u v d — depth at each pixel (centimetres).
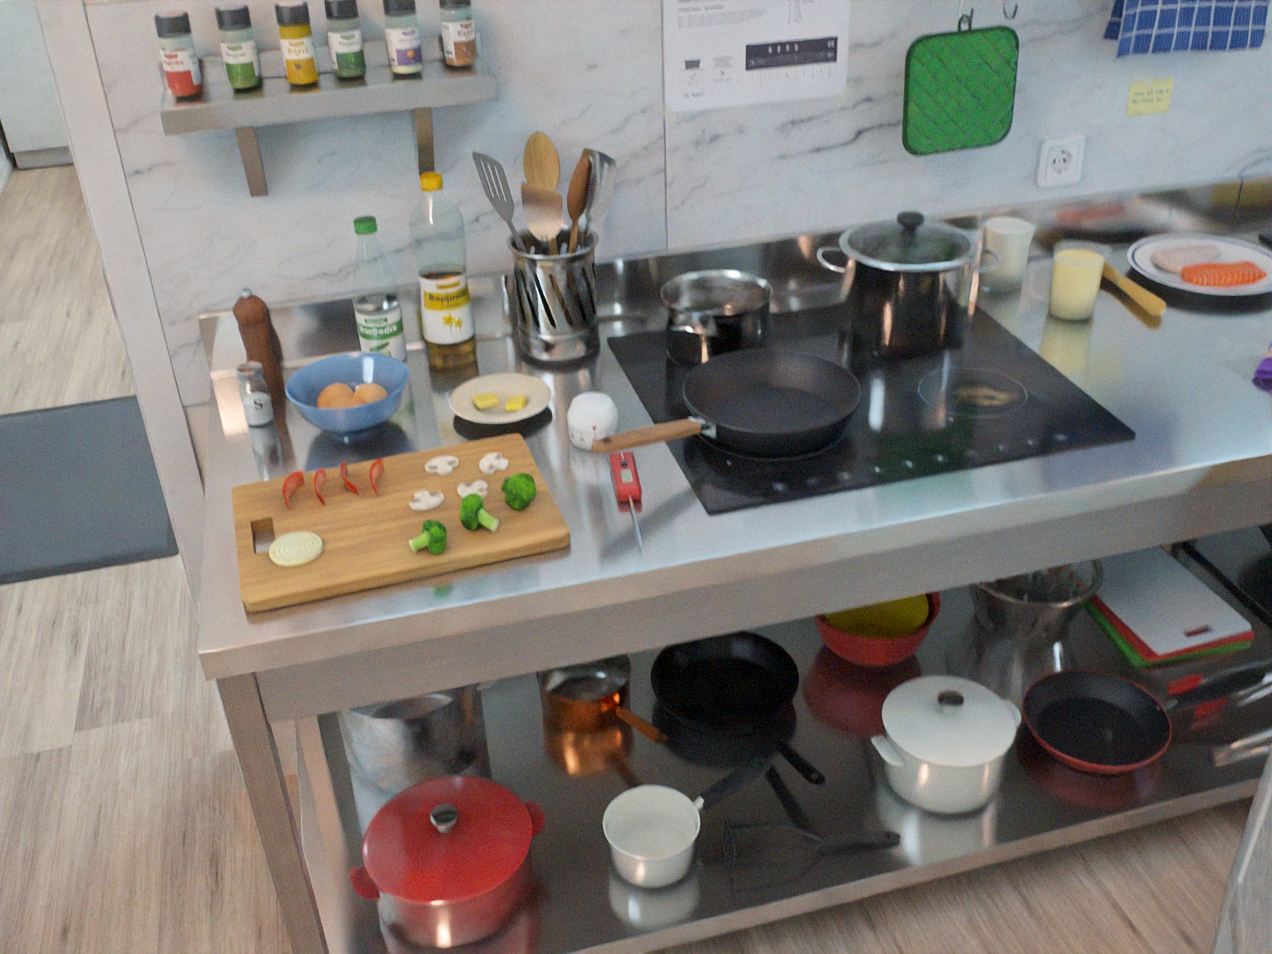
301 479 157.9
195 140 173.6
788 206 203.0
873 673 225.0
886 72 195.7
